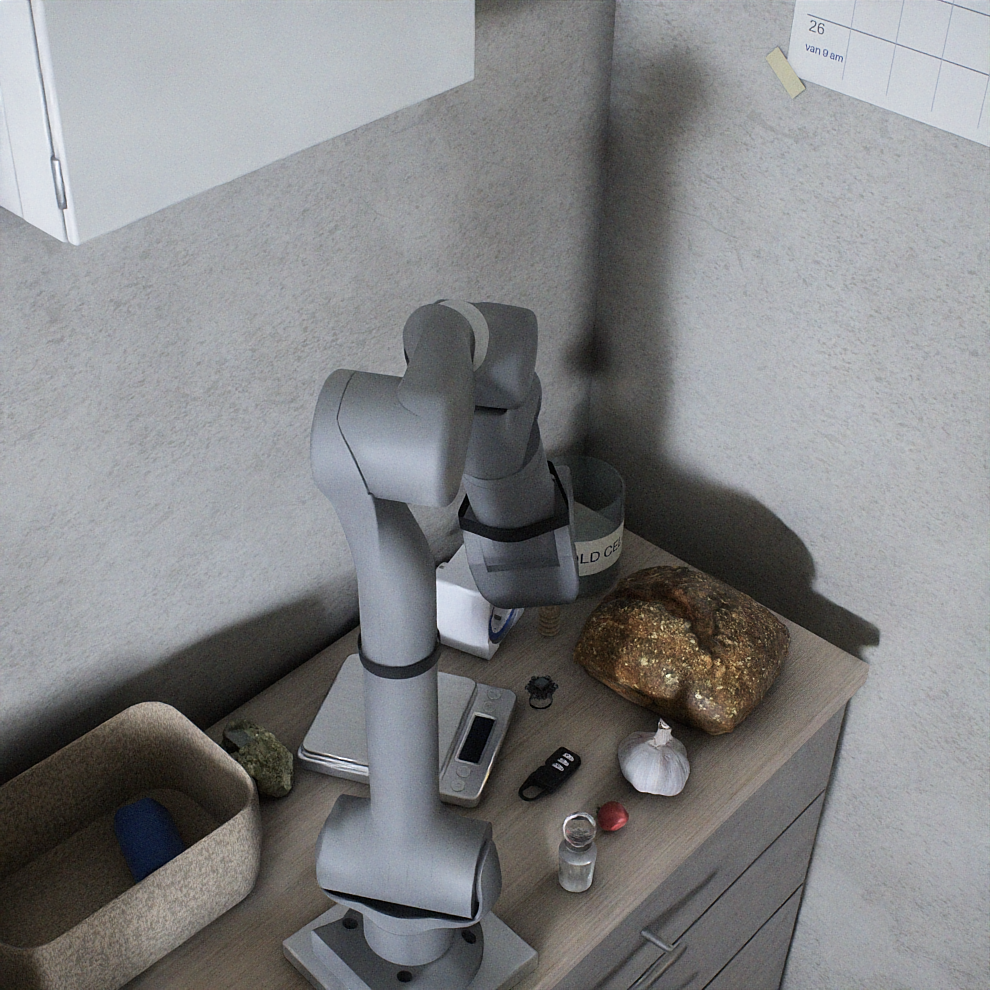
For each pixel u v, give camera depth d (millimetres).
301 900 1145
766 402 1383
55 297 984
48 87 808
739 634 1273
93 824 1185
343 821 1009
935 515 1306
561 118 1309
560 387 1494
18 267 952
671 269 1391
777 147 1248
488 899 1010
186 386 1109
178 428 1122
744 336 1366
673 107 1304
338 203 1147
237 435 1173
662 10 1265
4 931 1109
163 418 1106
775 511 1437
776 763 1272
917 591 1358
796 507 1416
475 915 1023
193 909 1089
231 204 1065
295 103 945
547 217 1356
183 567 1192
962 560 1307
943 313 1209
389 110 1011
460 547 1359
